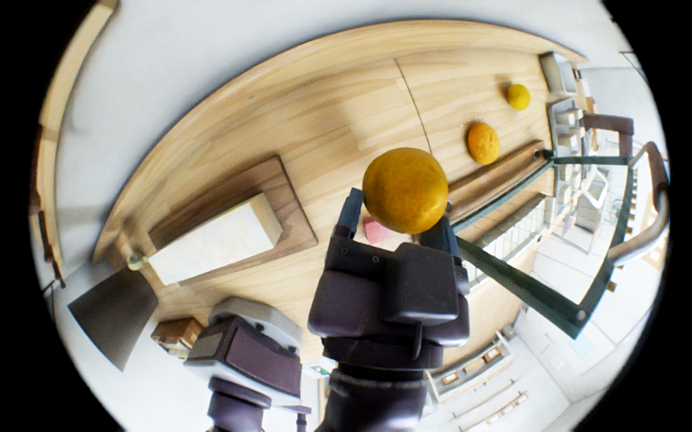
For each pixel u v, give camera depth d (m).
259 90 0.174
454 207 0.279
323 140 0.252
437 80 0.239
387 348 0.060
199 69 0.104
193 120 0.144
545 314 0.060
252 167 0.237
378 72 0.231
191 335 0.284
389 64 0.228
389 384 0.052
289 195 0.253
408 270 0.073
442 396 1.601
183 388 0.262
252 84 0.152
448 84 0.242
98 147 0.056
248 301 0.314
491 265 0.132
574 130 0.259
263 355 0.242
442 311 0.061
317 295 0.079
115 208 0.146
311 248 0.297
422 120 0.257
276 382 0.211
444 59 0.228
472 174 0.290
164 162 0.177
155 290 0.298
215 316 0.273
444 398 1.547
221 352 0.179
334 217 0.285
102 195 0.107
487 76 0.239
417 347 0.057
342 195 0.277
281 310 0.332
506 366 1.516
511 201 0.294
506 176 0.276
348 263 0.093
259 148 0.245
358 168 0.268
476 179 0.270
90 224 0.102
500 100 0.254
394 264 0.082
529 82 0.243
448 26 0.137
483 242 0.293
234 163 0.246
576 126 0.278
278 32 0.117
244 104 0.188
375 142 0.260
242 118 0.229
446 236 0.131
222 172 0.247
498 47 0.204
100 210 0.121
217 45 0.091
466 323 0.076
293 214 0.261
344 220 0.120
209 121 0.172
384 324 0.073
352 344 0.066
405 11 0.132
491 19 0.133
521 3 0.065
